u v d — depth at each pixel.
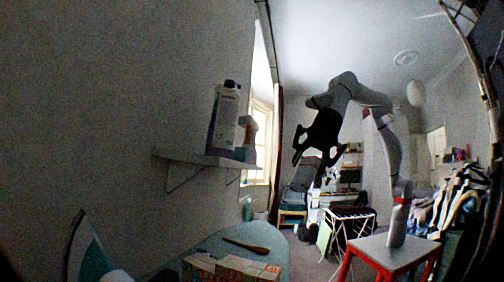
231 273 0.240
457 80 1.606
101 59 0.253
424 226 0.598
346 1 1.619
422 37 1.608
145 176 0.374
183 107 0.552
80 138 0.214
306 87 3.882
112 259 0.210
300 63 3.044
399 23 1.603
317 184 2.439
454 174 0.533
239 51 1.164
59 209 0.141
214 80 0.786
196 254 0.323
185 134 0.564
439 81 2.234
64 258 0.060
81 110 0.218
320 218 2.681
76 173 0.196
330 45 2.446
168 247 0.411
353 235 1.378
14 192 0.061
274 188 3.231
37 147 0.126
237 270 0.238
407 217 0.444
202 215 0.654
